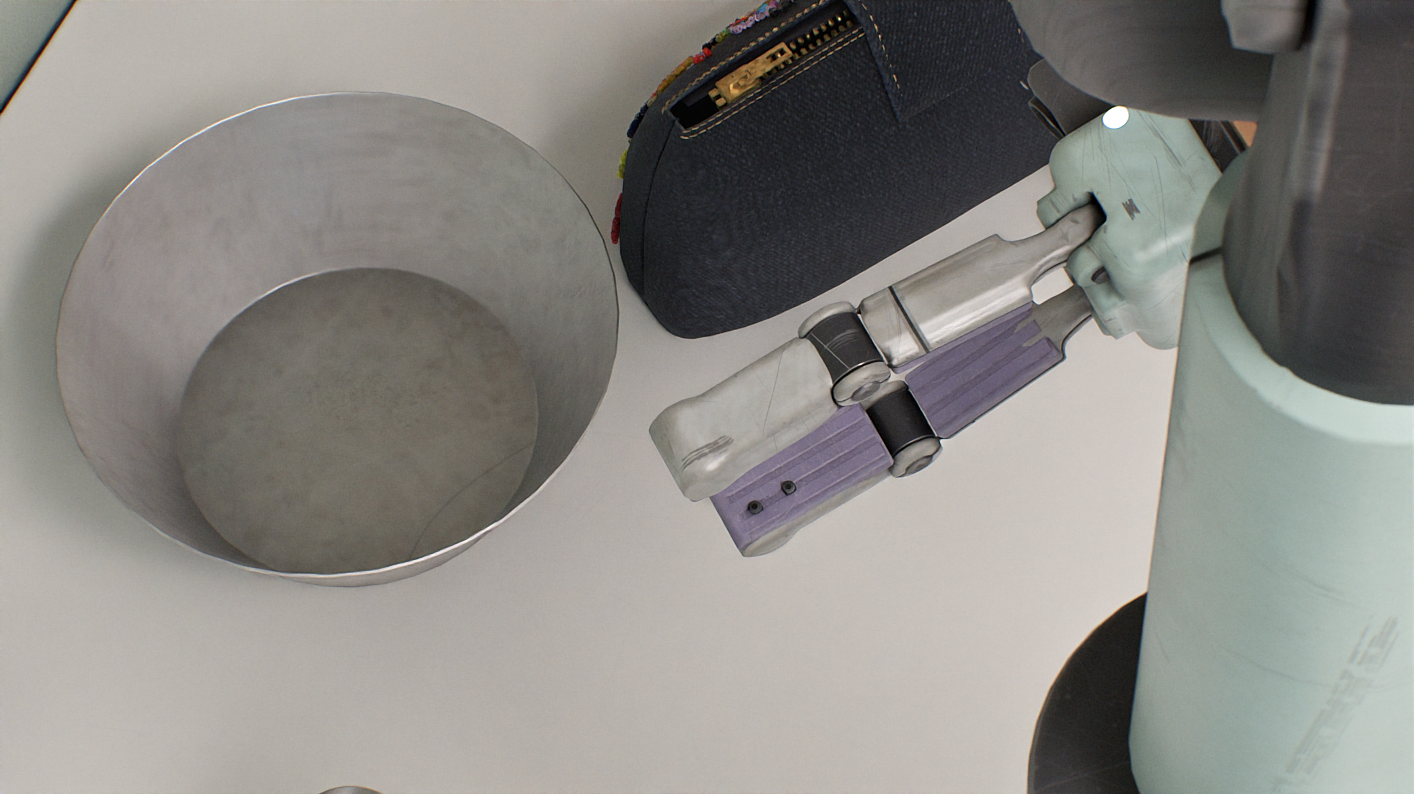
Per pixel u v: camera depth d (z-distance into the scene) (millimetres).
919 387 815
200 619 1091
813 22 1057
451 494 1102
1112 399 1117
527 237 1111
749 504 811
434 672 1080
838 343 761
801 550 1096
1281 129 310
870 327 764
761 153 1052
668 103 1049
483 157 1109
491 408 1115
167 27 1190
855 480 810
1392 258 304
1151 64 349
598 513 1103
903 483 1105
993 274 767
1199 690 373
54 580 1098
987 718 1069
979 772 1061
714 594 1090
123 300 1100
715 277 1087
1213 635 362
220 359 1126
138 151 1168
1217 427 335
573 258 1096
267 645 1086
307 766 1068
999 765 1062
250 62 1183
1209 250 331
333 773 1066
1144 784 402
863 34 1052
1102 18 341
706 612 1087
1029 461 1107
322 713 1075
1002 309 767
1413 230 301
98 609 1093
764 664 1079
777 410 763
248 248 1127
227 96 1177
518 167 1103
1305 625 351
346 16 1191
